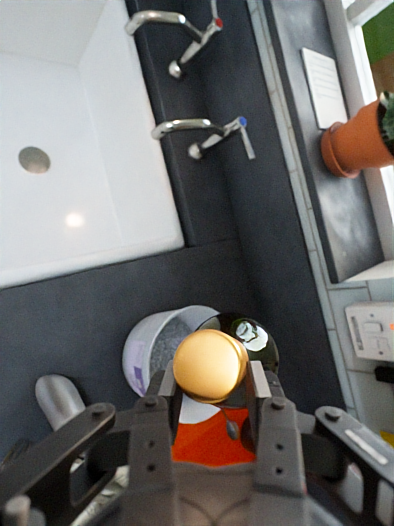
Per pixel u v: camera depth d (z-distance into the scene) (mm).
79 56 814
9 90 737
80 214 793
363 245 623
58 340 479
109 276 539
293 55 570
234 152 692
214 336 144
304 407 680
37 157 751
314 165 560
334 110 622
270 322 708
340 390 610
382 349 499
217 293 671
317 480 116
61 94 807
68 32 731
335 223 574
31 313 463
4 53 743
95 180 828
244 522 76
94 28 737
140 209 740
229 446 634
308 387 661
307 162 556
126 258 591
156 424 103
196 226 663
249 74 623
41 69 786
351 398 602
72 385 468
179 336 598
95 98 807
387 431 561
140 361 461
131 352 497
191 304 629
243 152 673
